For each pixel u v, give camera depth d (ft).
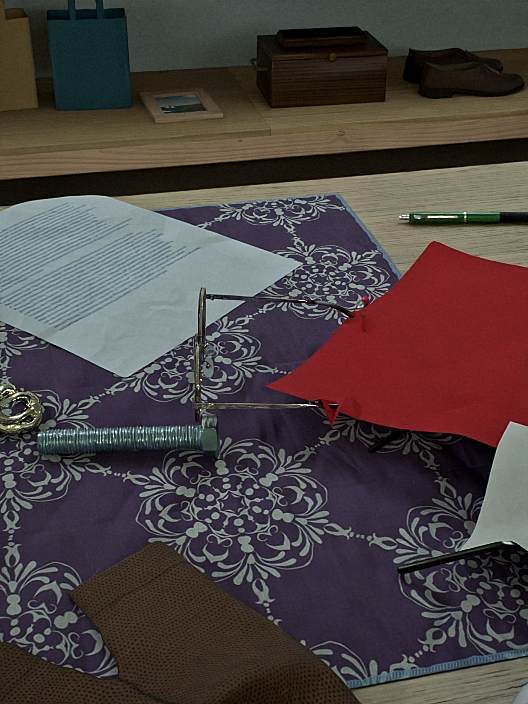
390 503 1.897
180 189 9.291
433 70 8.413
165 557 1.727
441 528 1.841
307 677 1.485
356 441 2.059
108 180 9.449
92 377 2.243
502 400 1.989
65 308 2.498
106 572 1.710
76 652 1.587
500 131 8.363
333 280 2.648
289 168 9.754
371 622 1.648
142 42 9.095
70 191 9.220
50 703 1.494
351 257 2.762
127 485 1.933
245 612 1.625
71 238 2.832
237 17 9.181
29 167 7.563
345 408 1.989
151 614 1.619
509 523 1.785
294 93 8.233
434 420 1.947
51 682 1.526
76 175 9.542
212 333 2.413
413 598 1.694
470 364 2.226
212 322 2.453
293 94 8.236
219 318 2.474
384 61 8.246
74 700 1.498
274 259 2.743
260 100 8.439
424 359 2.259
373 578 1.732
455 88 8.505
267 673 1.454
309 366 2.198
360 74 8.263
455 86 8.502
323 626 1.639
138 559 1.731
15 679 1.534
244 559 1.767
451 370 2.199
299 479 1.953
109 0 8.836
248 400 2.178
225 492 1.919
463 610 1.673
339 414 2.138
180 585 1.672
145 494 1.911
